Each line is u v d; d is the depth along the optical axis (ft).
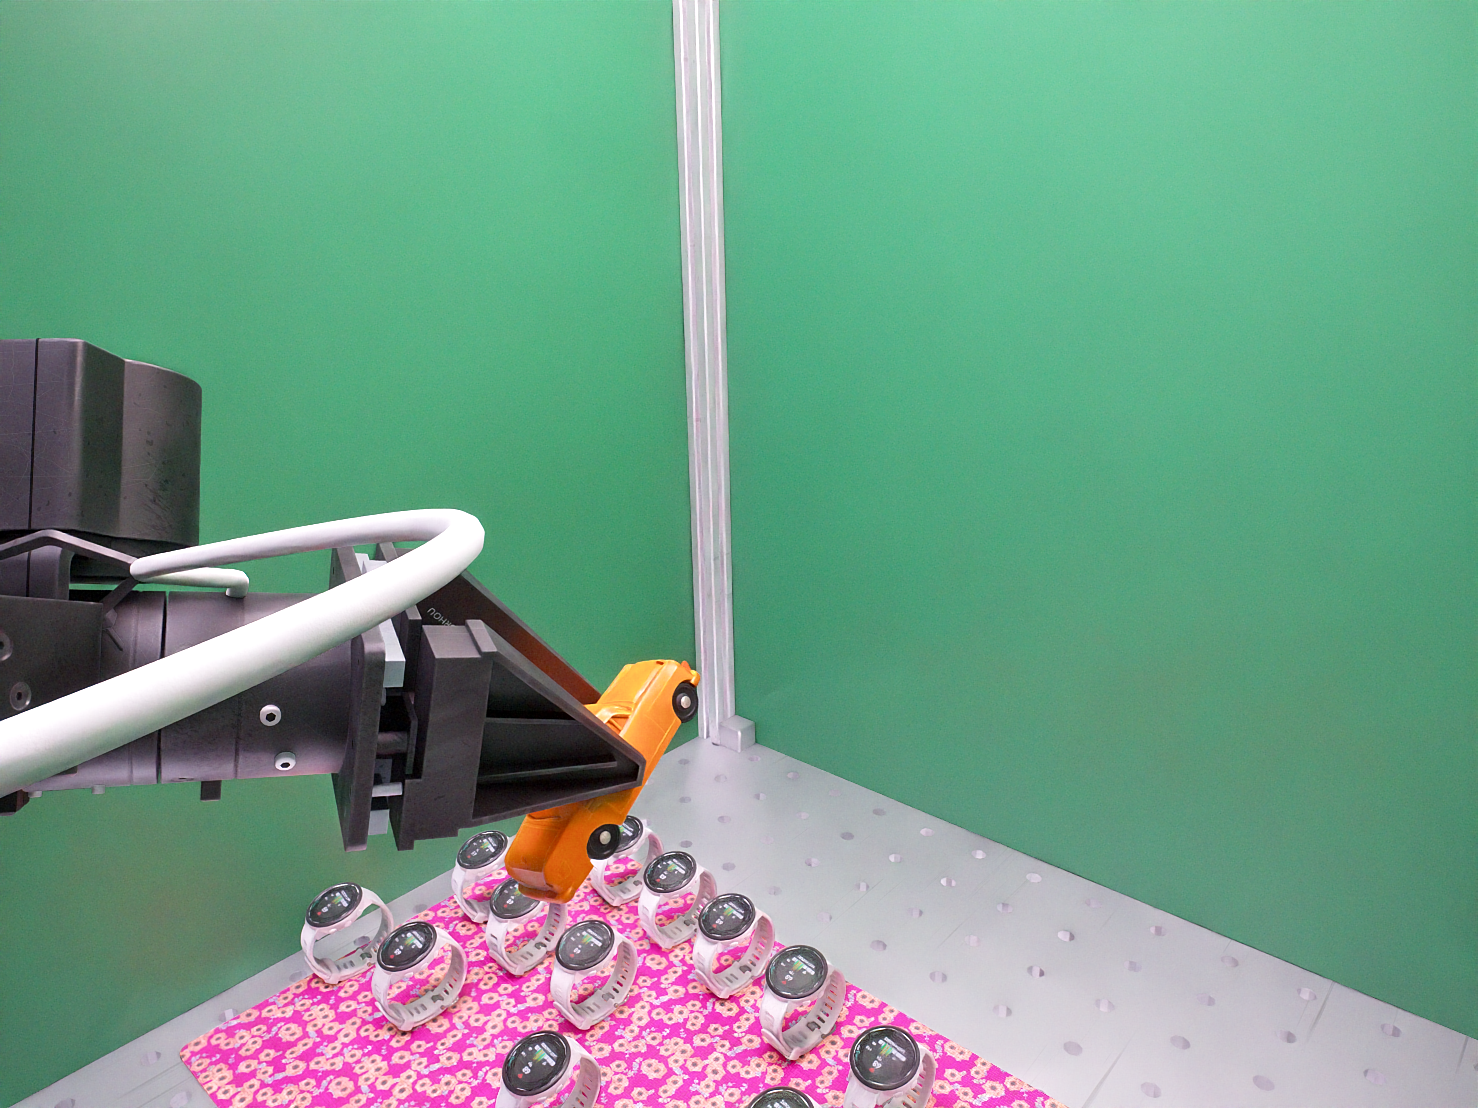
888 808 3.156
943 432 2.752
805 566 3.209
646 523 3.222
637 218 2.952
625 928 2.634
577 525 3.008
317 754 1.077
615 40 2.772
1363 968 2.352
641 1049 2.246
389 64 2.317
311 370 2.319
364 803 1.040
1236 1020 2.298
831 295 2.888
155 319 2.059
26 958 2.110
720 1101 2.109
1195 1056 2.202
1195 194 2.188
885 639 3.064
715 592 3.390
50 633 0.836
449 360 2.581
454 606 1.274
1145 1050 2.221
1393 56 1.902
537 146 2.653
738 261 3.086
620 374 3.020
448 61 2.422
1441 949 2.229
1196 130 2.156
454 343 2.582
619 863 2.903
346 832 1.056
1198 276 2.224
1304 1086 2.120
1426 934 2.242
